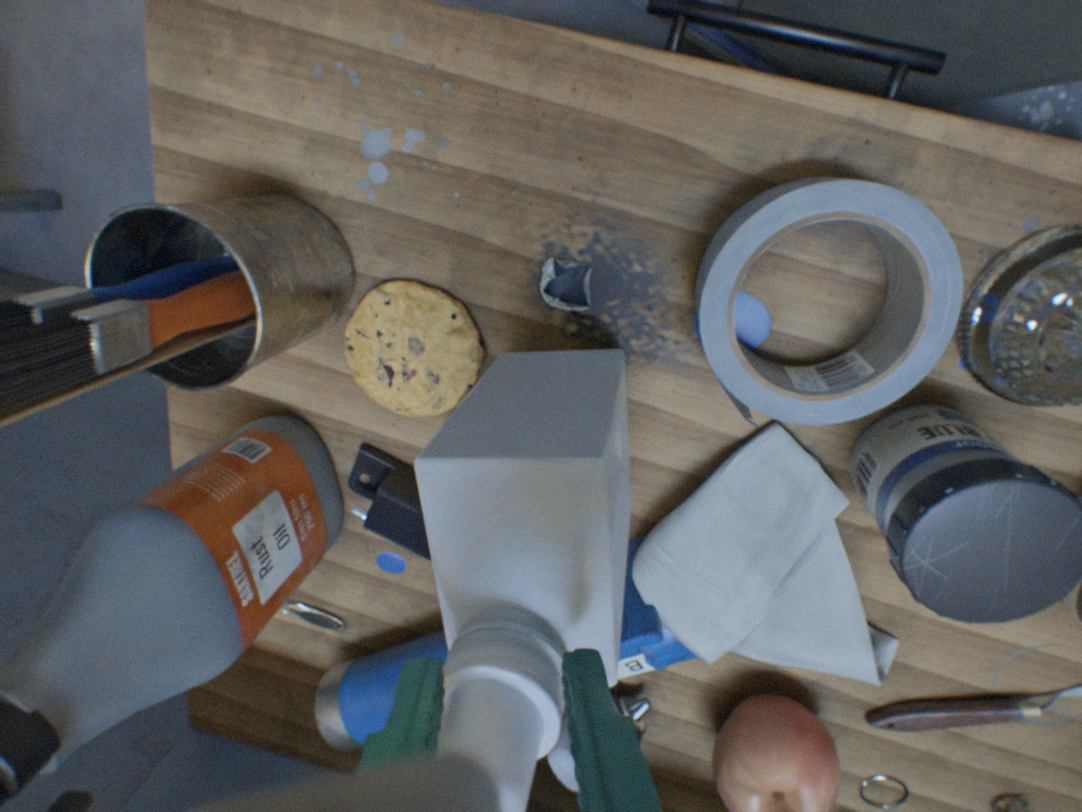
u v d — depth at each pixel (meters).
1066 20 0.366
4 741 0.215
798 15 0.623
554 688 0.189
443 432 0.236
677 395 0.348
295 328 0.302
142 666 0.264
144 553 0.271
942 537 0.259
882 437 0.318
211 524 0.298
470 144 0.313
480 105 0.305
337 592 0.448
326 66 0.310
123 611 0.258
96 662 0.247
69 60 1.217
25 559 0.684
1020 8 0.382
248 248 0.266
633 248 0.320
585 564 0.207
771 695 0.404
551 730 0.188
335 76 0.311
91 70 1.218
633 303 0.332
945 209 0.291
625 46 0.286
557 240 0.325
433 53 0.300
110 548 0.268
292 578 0.354
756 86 0.284
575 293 0.332
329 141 0.324
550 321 0.343
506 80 0.299
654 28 1.042
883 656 0.380
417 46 0.300
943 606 0.271
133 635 0.260
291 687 0.496
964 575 0.264
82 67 1.218
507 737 0.169
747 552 0.325
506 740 0.168
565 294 0.333
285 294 0.284
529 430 0.232
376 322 0.342
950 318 0.267
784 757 0.361
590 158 0.307
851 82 0.730
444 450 0.221
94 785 0.494
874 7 0.503
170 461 0.900
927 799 0.436
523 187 0.317
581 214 0.318
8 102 1.270
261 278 0.267
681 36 0.355
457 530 0.211
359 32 0.301
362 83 0.310
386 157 0.322
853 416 0.290
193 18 0.311
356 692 0.414
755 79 0.283
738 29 0.349
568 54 0.291
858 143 0.286
